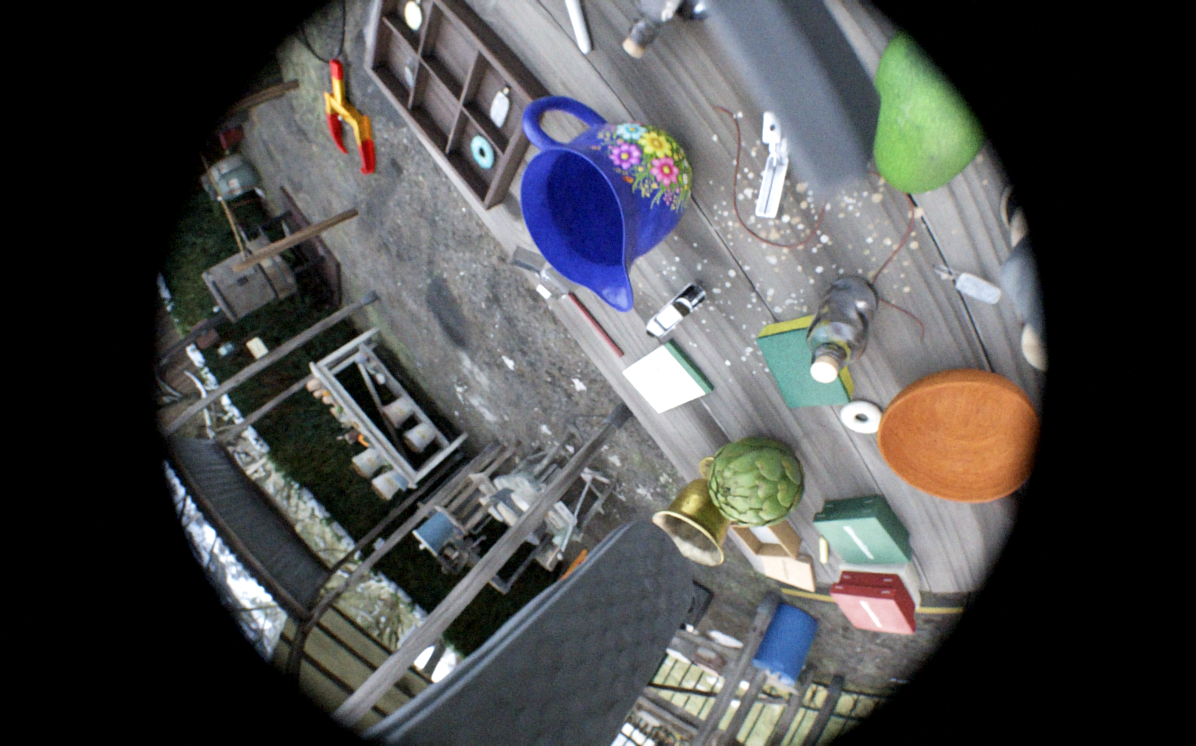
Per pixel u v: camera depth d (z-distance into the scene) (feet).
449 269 7.525
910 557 1.187
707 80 0.867
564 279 1.489
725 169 0.972
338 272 12.306
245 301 10.968
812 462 1.364
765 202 0.854
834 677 7.671
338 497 13.453
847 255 0.908
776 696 8.617
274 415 12.885
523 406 9.231
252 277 10.922
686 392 1.525
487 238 6.145
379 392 15.630
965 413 0.892
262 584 7.800
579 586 0.219
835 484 1.353
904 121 0.537
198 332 11.194
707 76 0.861
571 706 0.167
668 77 0.915
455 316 8.625
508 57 1.101
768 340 1.100
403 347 12.576
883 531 1.178
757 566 2.026
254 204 15.270
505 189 1.483
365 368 15.203
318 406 13.775
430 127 1.493
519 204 1.521
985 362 0.823
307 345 14.149
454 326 8.983
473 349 9.078
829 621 6.577
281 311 14.583
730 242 1.083
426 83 1.404
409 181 6.581
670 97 0.944
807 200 0.894
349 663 8.878
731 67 0.819
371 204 8.043
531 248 1.635
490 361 8.878
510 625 0.194
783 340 1.069
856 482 1.286
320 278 13.708
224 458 11.247
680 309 1.120
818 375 0.775
